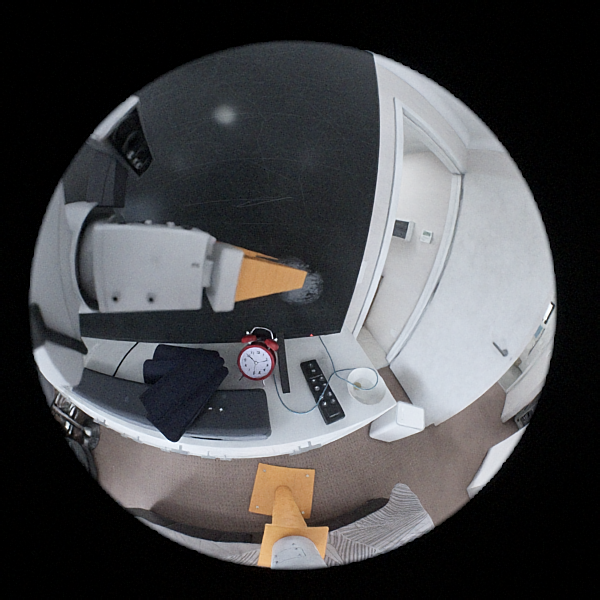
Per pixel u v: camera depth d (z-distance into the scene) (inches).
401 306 54.80
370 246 23.28
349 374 12.93
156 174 4.65
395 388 46.70
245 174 6.54
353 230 9.86
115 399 5.00
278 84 2.63
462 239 22.53
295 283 5.35
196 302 3.03
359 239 10.34
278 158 6.31
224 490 16.65
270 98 3.43
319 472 24.08
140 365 10.85
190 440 6.86
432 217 33.27
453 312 28.52
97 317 7.66
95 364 7.70
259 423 7.39
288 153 6.20
